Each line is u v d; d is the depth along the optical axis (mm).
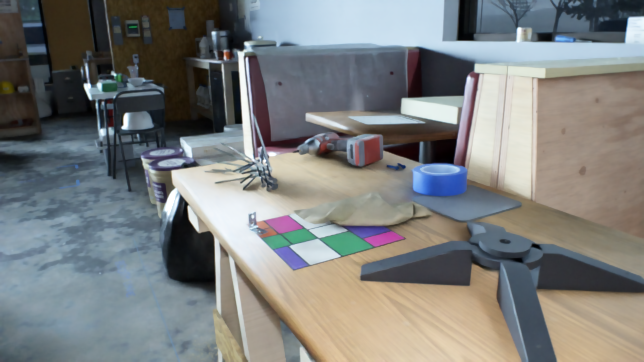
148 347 1741
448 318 562
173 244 2147
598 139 1075
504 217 868
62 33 8111
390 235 800
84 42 8322
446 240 777
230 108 5104
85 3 8171
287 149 2425
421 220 864
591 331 526
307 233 816
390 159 1295
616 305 575
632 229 1215
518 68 974
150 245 2624
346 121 1920
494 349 503
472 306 585
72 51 8260
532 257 592
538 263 590
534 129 963
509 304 535
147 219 3010
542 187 993
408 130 1742
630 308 567
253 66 2439
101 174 4062
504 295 558
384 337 530
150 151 3321
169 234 2153
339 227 839
